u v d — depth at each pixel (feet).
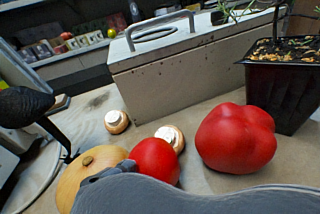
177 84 0.815
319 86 0.424
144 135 0.822
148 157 0.432
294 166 0.516
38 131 0.888
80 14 4.001
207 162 0.504
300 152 0.550
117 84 0.709
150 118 0.891
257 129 0.424
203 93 0.910
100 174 0.316
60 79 4.796
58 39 3.685
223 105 0.501
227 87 0.945
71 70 3.709
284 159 0.543
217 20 0.776
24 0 2.761
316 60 0.403
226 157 0.432
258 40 0.646
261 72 0.498
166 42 0.733
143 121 0.887
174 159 0.468
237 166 0.451
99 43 3.520
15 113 0.501
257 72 0.504
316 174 0.482
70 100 1.477
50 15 3.875
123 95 0.751
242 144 0.406
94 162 0.499
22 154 0.942
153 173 0.417
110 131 0.852
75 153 0.834
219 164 0.465
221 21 0.757
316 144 0.561
